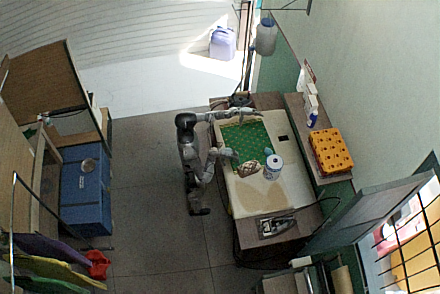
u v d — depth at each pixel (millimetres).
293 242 2787
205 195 3046
